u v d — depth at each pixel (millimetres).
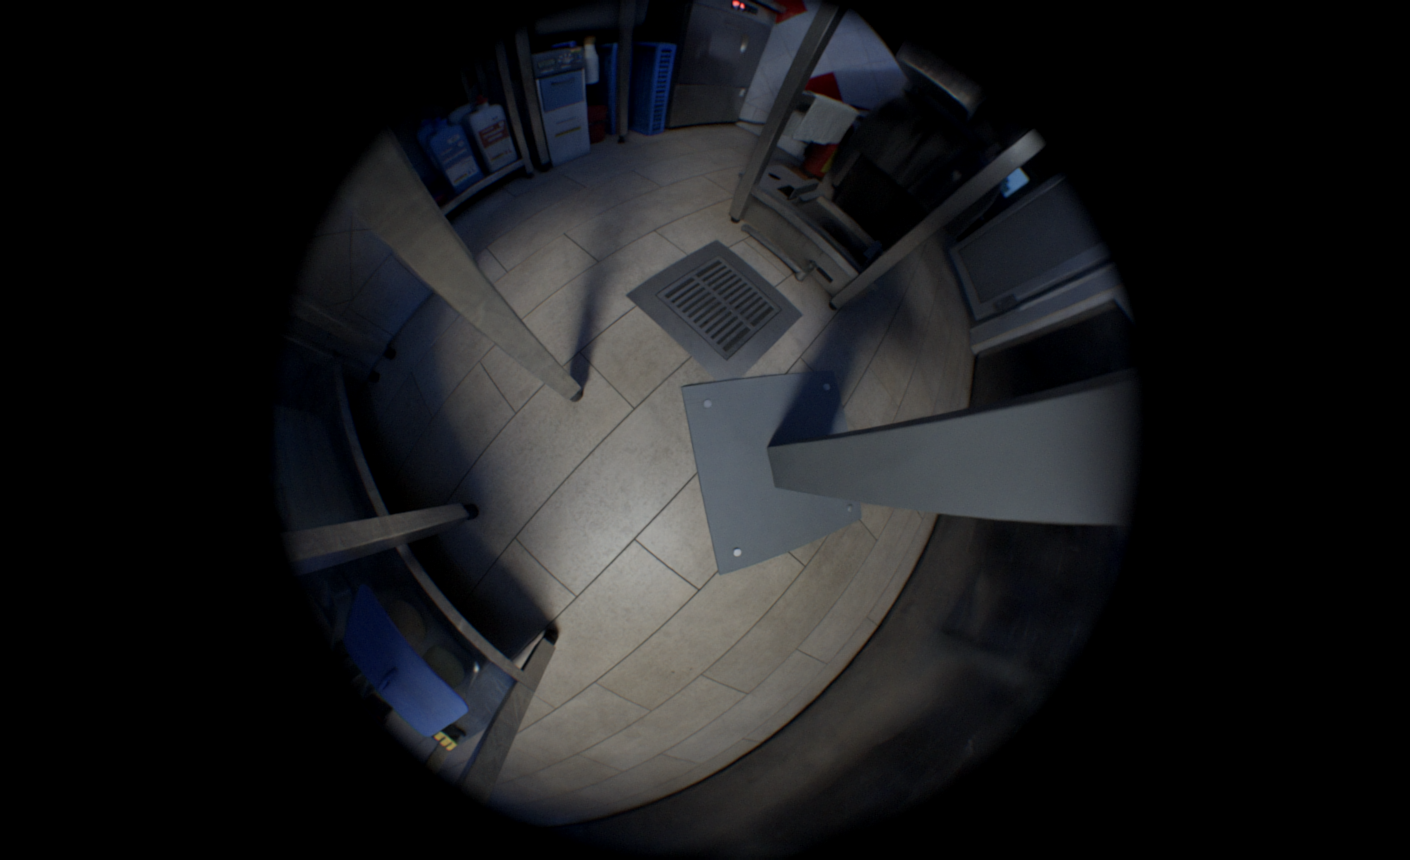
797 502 577
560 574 449
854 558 608
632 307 571
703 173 718
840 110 316
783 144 889
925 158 305
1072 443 56
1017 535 359
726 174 744
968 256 947
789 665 519
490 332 184
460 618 236
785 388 613
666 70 383
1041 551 253
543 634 390
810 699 509
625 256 588
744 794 250
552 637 390
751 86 606
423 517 252
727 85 573
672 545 514
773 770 309
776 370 629
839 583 587
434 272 92
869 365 716
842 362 687
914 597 560
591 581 463
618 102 459
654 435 541
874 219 642
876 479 273
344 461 180
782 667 514
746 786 280
